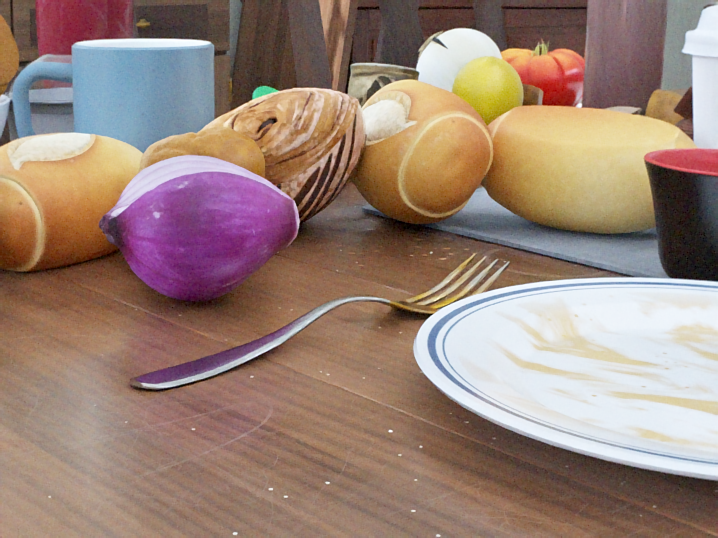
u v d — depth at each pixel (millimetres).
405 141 637
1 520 320
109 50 655
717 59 625
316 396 417
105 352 461
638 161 621
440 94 656
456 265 602
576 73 1190
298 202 641
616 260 605
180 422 392
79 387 422
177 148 575
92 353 459
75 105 685
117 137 668
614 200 627
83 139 609
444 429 390
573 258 611
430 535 316
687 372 422
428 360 397
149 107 663
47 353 459
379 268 593
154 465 358
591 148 625
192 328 493
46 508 328
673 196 525
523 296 480
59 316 507
